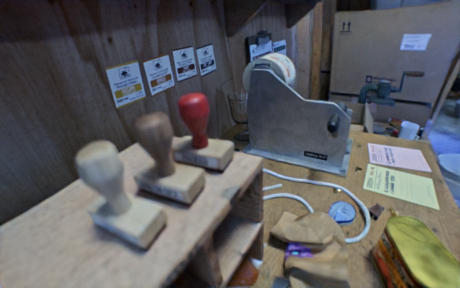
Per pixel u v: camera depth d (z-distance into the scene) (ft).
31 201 0.954
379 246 0.920
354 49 4.960
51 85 0.949
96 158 0.384
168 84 1.639
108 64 1.191
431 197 1.258
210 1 1.829
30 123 0.902
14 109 0.842
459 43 3.867
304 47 5.385
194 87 1.905
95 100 1.170
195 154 0.687
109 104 1.255
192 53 1.789
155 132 0.500
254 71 1.655
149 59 1.437
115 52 1.210
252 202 0.840
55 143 1.016
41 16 0.858
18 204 0.910
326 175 1.633
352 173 1.606
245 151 2.026
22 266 0.438
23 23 0.815
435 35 3.988
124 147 1.410
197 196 0.601
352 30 4.797
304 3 3.233
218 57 2.113
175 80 1.694
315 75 7.470
